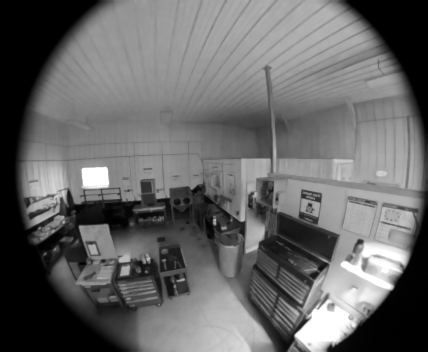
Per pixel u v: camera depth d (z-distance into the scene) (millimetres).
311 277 1013
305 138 4412
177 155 5389
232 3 842
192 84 2554
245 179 3155
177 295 1824
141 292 1480
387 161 2055
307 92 2653
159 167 5094
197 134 5690
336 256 1053
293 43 1310
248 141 6877
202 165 5897
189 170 5659
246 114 4709
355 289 756
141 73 1898
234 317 1538
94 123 3782
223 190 4056
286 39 1264
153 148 4927
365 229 824
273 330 1235
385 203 688
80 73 1378
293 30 1085
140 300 1444
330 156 3582
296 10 822
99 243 1641
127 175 4541
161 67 1848
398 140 1771
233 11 939
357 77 1624
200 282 2337
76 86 1643
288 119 5008
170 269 1846
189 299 1890
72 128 3389
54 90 1462
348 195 1011
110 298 1386
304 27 1011
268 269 1458
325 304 946
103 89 2059
